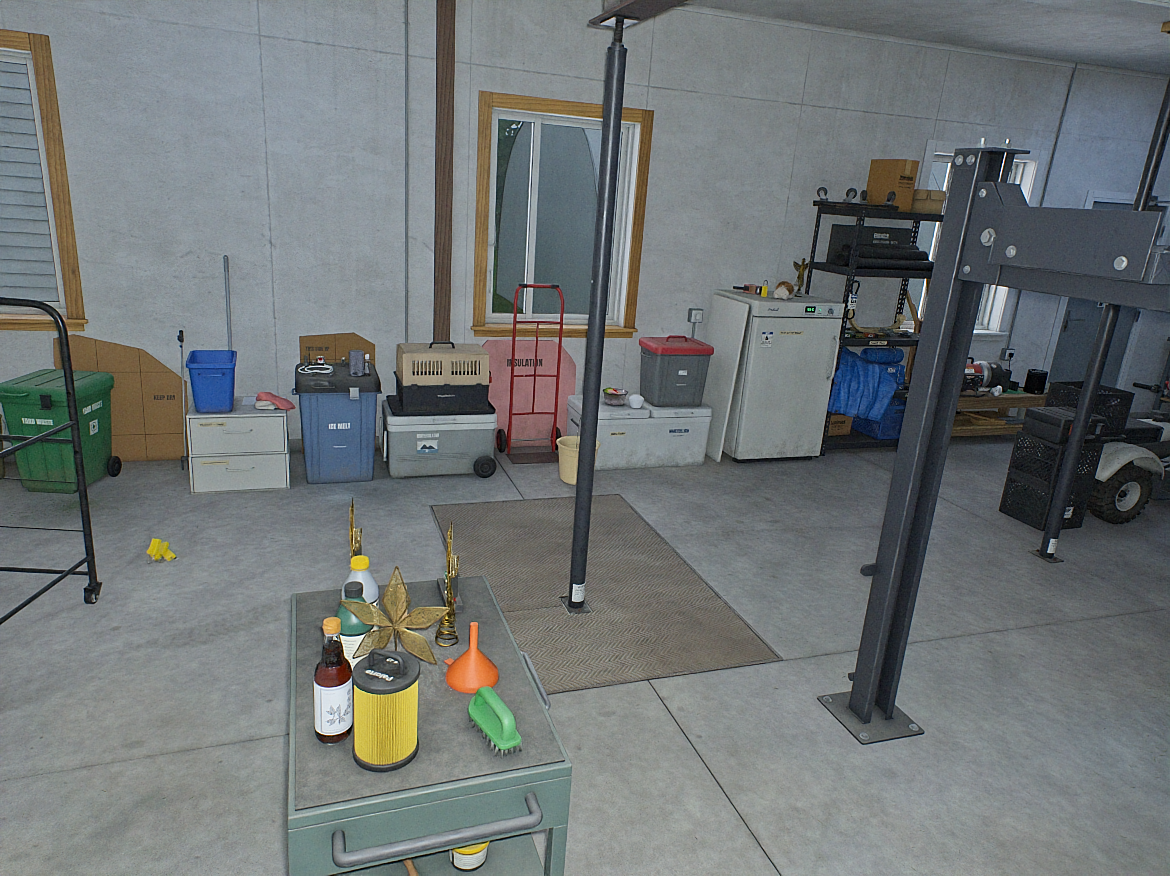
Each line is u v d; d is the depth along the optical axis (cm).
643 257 581.6
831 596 394.7
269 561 388.1
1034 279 225.5
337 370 486.6
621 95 301.8
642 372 569.7
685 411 553.9
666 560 417.7
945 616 384.1
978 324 721.3
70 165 454.3
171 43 452.6
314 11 470.0
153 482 472.4
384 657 148.4
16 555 377.9
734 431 578.1
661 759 272.1
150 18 446.4
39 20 431.8
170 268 484.9
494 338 563.0
